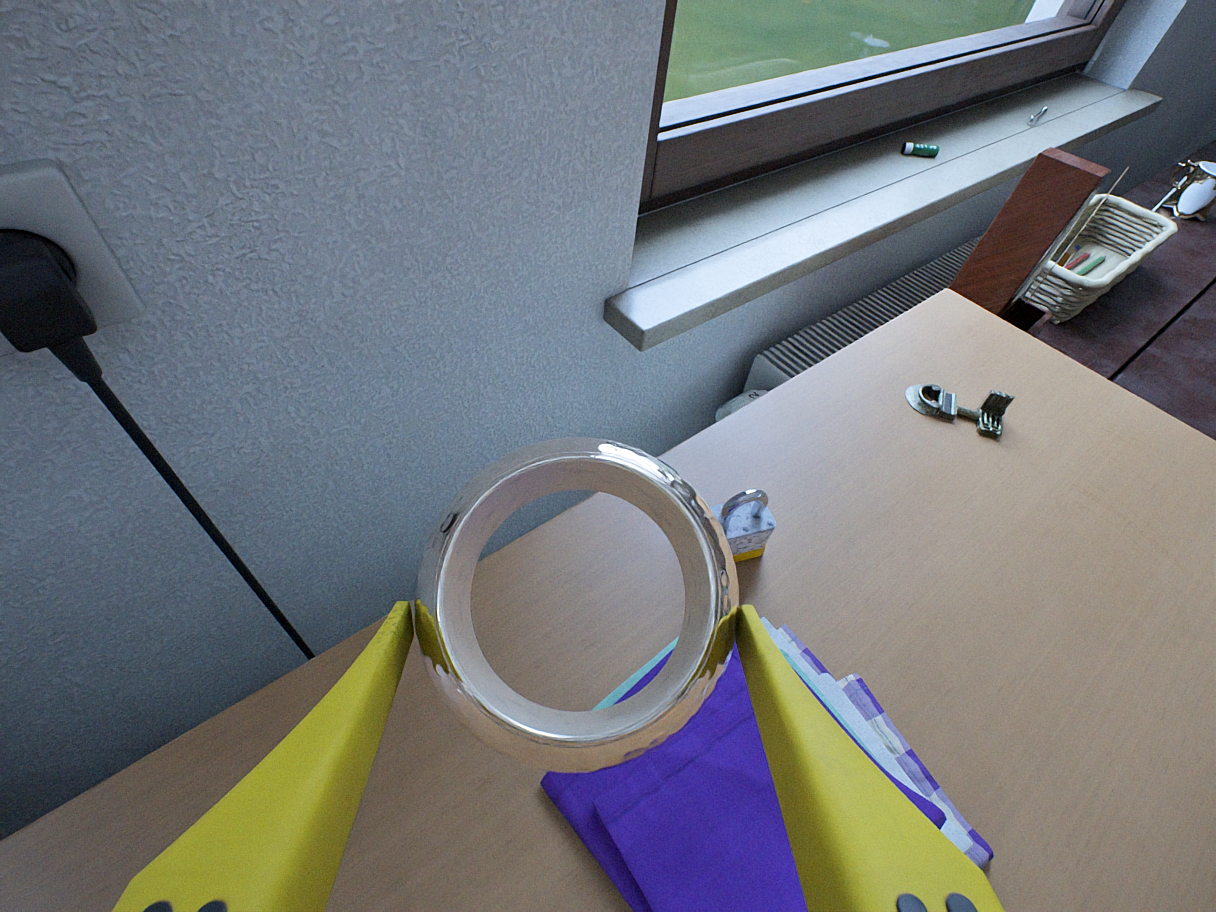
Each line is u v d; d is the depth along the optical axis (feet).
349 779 0.378
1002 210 2.056
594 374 2.077
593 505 1.252
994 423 1.500
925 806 0.860
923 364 1.658
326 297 1.261
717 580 0.482
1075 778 0.978
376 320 1.376
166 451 1.258
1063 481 1.412
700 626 0.495
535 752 0.451
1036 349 1.750
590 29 1.246
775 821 0.851
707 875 0.806
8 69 0.776
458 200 1.310
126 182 0.927
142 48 0.842
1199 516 1.376
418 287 1.390
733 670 1.017
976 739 1.005
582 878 0.835
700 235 2.135
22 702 1.443
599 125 1.416
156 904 0.280
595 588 1.127
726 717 0.943
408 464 1.768
